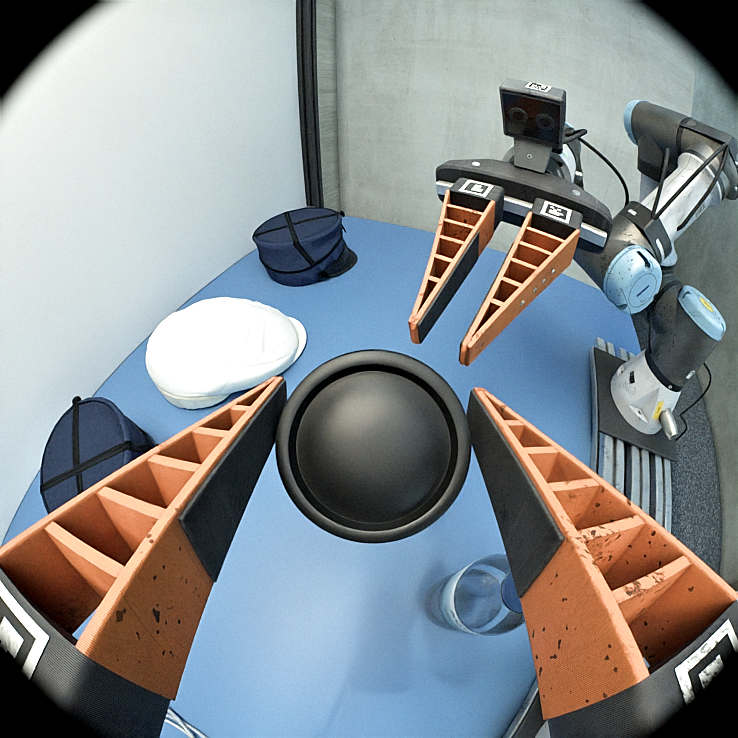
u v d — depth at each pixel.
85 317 0.377
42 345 0.299
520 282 0.146
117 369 0.475
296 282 0.612
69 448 0.244
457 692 0.185
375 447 0.090
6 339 0.222
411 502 0.089
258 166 0.622
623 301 0.196
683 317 0.239
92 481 0.229
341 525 0.086
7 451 0.236
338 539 0.314
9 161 0.108
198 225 0.551
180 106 0.348
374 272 0.656
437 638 0.234
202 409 0.424
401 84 0.702
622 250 0.183
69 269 0.313
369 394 0.094
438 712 0.168
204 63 0.318
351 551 0.305
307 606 0.260
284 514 0.331
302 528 0.321
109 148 0.276
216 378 0.386
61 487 0.211
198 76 0.331
